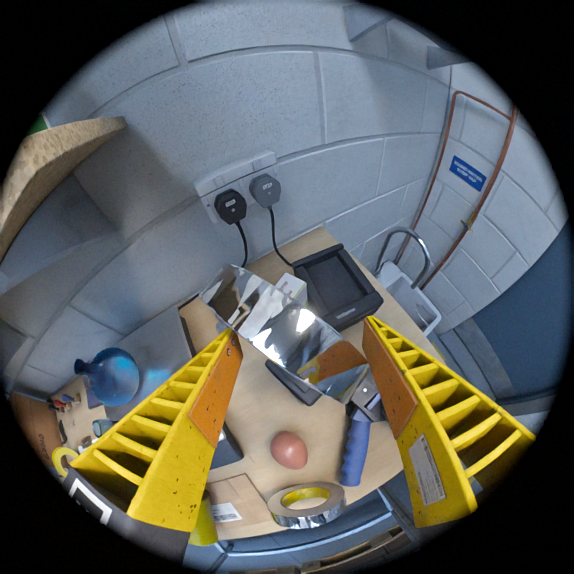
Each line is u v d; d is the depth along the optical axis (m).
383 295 0.398
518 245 0.351
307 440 0.279
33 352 0.217
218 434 0.060
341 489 0.181
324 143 0.341
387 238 0.715
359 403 0.258
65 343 0.301
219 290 0.090
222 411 0.068
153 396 0.052
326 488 0.196
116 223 0.244
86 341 0.352
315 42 0.141
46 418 0.227
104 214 0.214
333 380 0.075
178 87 0.145
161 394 0.055
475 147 0.342
